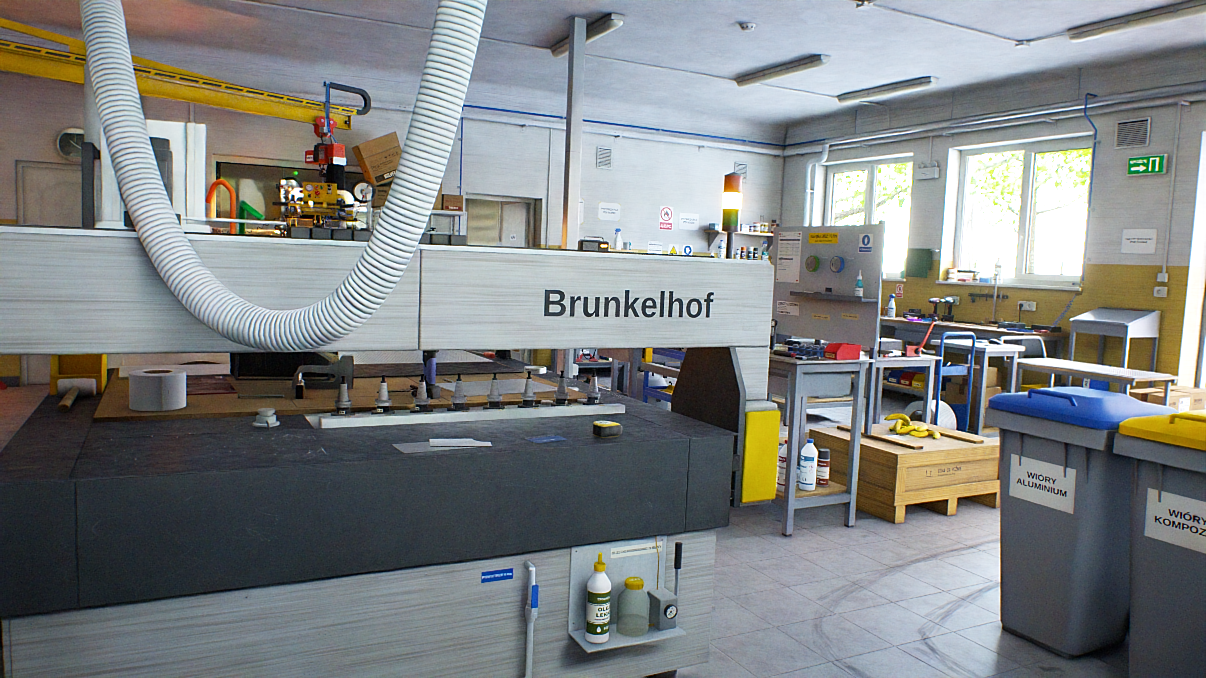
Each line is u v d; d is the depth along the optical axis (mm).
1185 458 2558
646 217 10461
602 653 2443
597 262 2424
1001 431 3156
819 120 10606
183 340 1953
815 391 4342
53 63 6074
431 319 2219
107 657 1849
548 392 3117
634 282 2486
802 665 2888
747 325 2691
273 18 6932
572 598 2373
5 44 5746
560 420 2658
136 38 7689
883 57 7399
